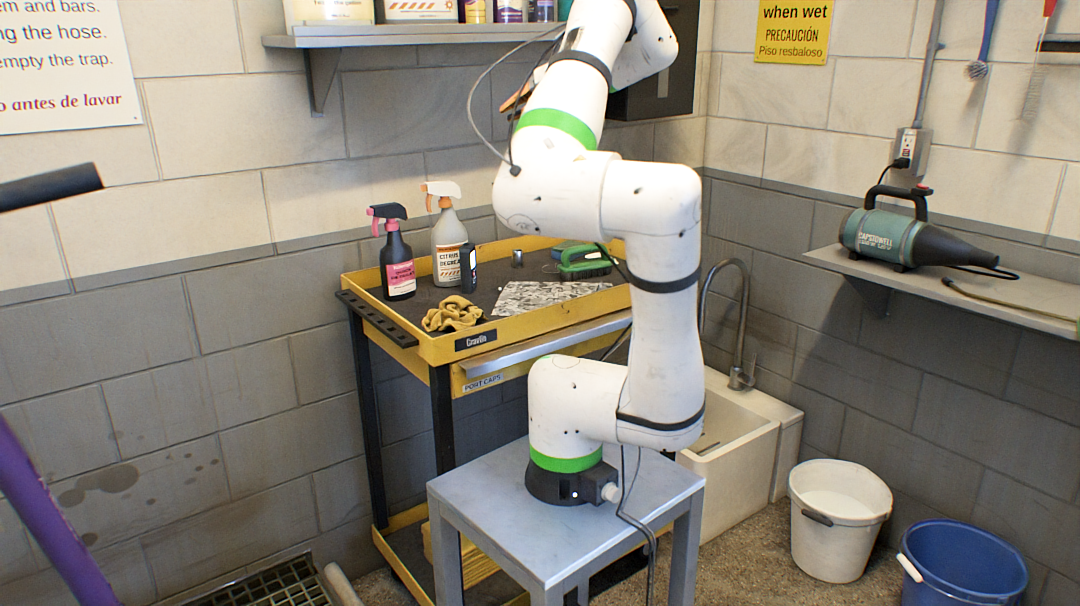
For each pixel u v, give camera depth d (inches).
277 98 61.34
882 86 74.16
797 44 80.71
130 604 66.98
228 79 58.62
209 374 64.93
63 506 60.87
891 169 73.53
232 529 70.92
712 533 87.23
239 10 57.59
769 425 88.68
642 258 37.63
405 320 57.74
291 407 70.77
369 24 57.69
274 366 68.42
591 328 62.56
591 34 42.79
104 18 52.35
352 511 78.93
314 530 76.71
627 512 49.06
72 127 53.17
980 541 73.92
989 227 68.85
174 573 68.67
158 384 62.52
